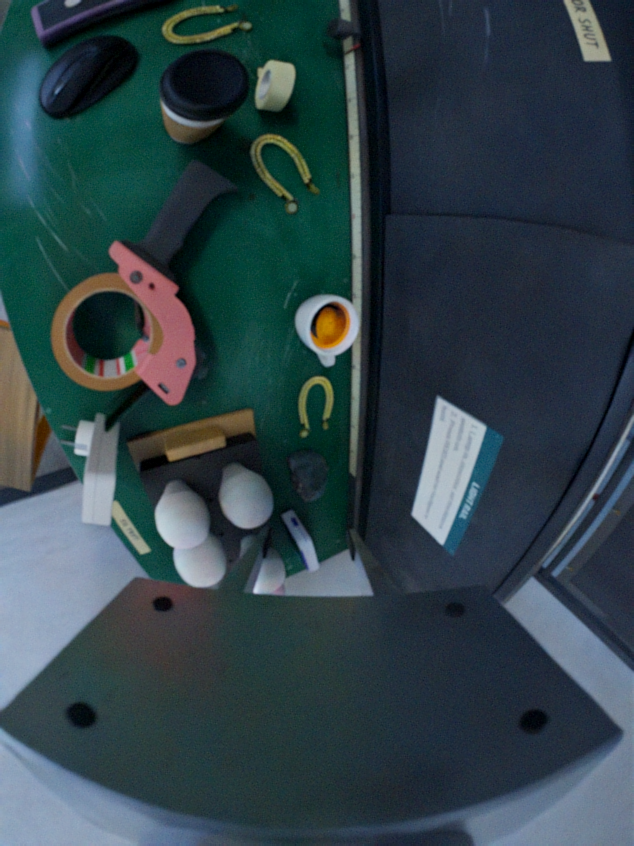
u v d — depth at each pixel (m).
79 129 0.155
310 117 0.247
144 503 0.382
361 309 0.374
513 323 0.206
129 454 0.342
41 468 0.927
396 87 0.198
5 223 0.163
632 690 0.256
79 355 0.232
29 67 0.078
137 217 0.232
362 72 0.211
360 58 0.199
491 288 0.213
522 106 0.121
